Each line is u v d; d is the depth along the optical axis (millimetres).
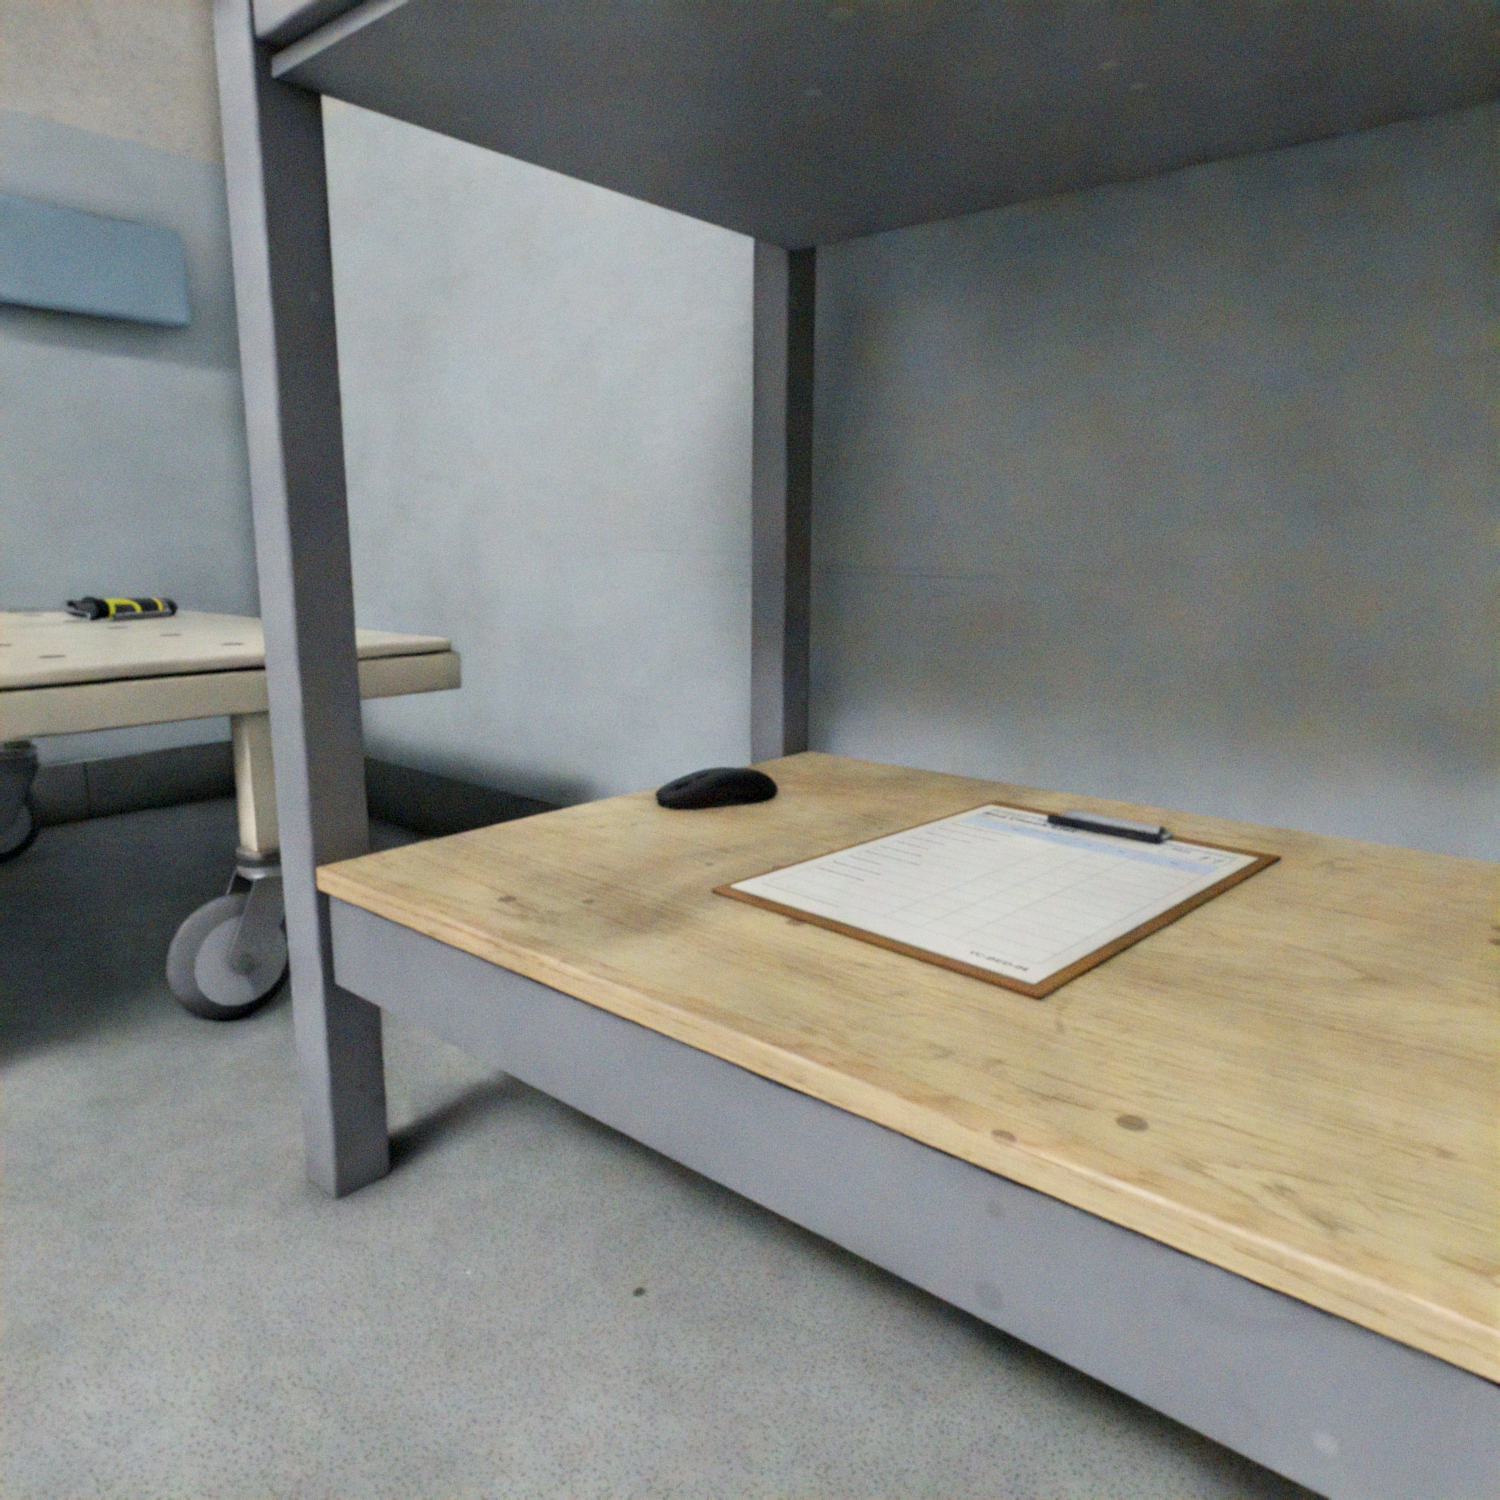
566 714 1439
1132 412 901
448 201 1449
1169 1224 355
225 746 1935
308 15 581
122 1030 1018
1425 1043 467
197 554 1860
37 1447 551
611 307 1279
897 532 1066
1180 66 606
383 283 1573
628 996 519
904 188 818
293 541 673
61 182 1641
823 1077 445
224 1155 813
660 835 791
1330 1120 405
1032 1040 468
